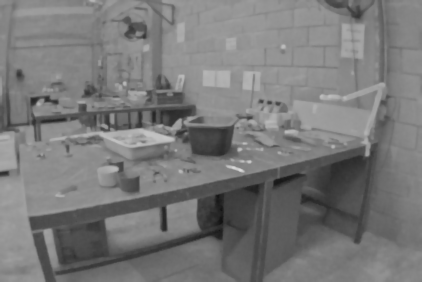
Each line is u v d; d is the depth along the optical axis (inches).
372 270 76.67
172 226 107.10
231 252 77.31
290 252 86.46
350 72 92.43
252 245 71.70
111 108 156.32
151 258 86.35
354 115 92.09
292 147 75.17
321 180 116.68
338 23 101.63
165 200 47.18
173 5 194.41
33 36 304.68
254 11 135.96
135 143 64.62
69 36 330.45
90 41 346.57
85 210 40.05
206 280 77.32
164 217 102.31
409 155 85.41
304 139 81.07
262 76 137.42
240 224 73.71
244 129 99.67
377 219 96.71
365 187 89.21
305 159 65.39
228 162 62.55
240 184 55.53
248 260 73.28
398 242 89.14
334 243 94.36
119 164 53.12
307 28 113.45
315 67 113.40
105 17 323.23
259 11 133.33
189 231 103.93
